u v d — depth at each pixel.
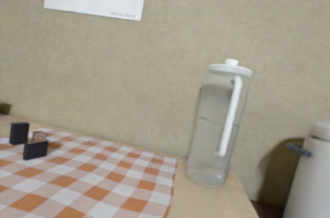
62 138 0.480
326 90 0.449
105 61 0.533
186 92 0.503
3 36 0.580
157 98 0.517
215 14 0.476
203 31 0.484
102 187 0.297
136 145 0.538
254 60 0.470
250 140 0.486
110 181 0.319
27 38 0.567
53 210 0.228
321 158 0.282
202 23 0.483
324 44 0.442
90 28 0.533
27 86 0.580
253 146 0.486
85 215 0.230
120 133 0.543
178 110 0.510
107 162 0.391
